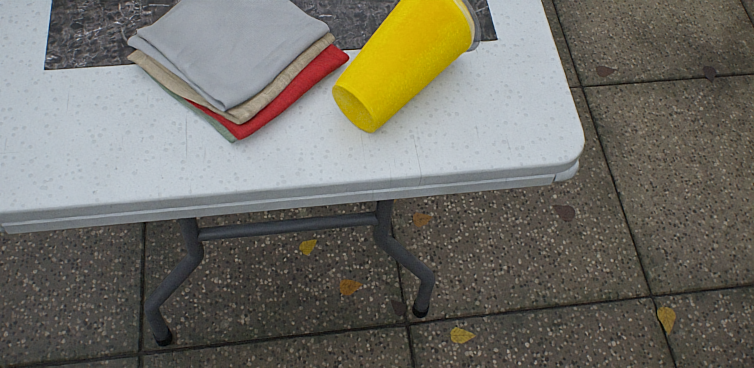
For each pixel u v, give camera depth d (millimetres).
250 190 711
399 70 712
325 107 763
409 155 739
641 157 1670
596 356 1427
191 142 732
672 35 1864
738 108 1758
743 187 1645
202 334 1404
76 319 1404
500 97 783
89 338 1387
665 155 1676
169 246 1491
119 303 1425
